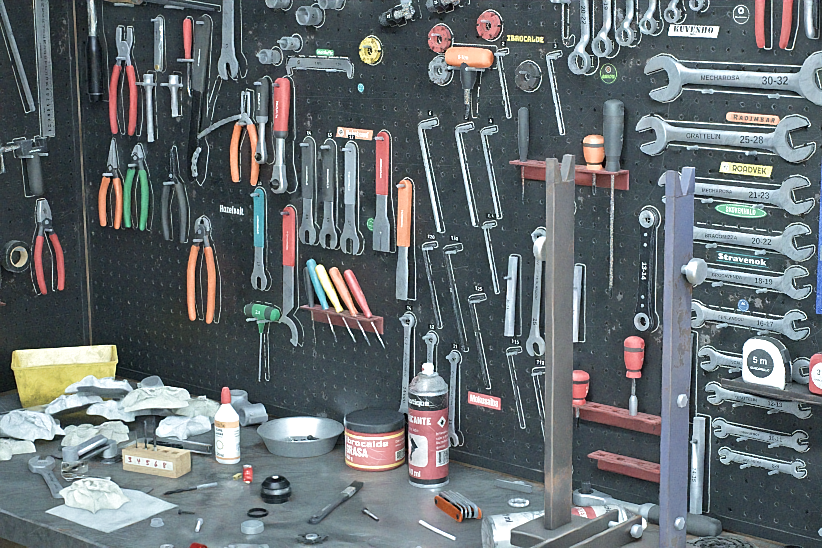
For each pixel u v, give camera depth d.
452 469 2.920
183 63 3.223
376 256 2.986
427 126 2.853
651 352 2.647
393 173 2.929
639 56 2.575
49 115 3.385
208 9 3.132
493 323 2.841
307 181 3.052
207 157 3.222
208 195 3.238
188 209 3.281
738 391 2.558
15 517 2.725
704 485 2.624
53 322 3.462
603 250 2.674
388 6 2.876
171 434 3.117
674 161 2.565
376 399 3.042
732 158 2.501
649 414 2.666
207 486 2.839
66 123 3.423
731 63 2.476
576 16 2.636
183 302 3.334
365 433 2.902
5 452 2.997
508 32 2.724
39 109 3.370
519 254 2.782
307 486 2.843
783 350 2.444
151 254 3.372
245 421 3.160
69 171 3.444
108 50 3.356
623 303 2.666
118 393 3.207
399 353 2.988
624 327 2.672
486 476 2.883
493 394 2.866
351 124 2.974
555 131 2.697
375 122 2.937
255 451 3.028
